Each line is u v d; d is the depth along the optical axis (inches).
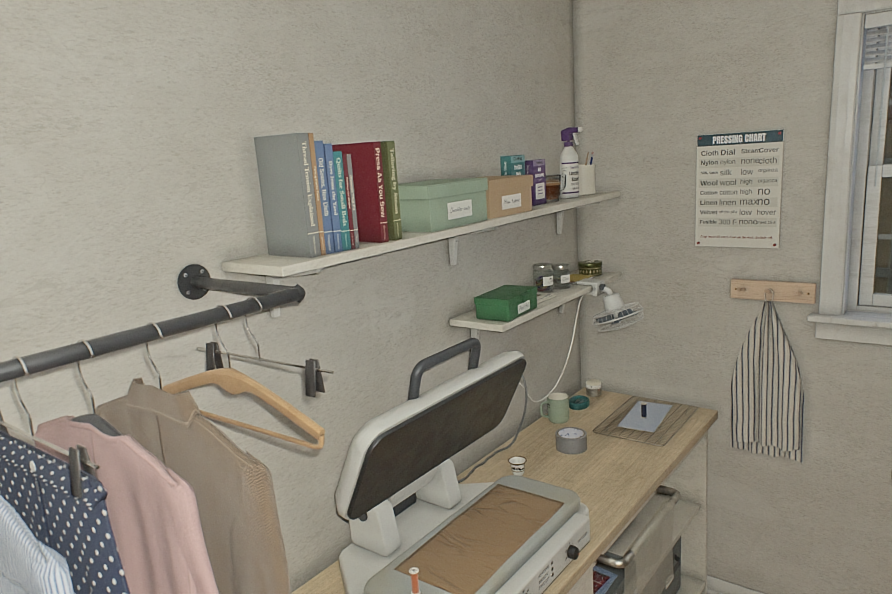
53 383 48.80
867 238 90.27
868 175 88.77
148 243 53.46
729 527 106.76
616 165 105.29
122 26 50.73
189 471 40.39
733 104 93.66
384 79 72.92
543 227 102.60
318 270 58.13
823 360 93.68
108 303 51.38
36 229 47.16
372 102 71.74
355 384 72.98
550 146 102.34
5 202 45.59
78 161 48.96
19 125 45.91
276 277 61.43
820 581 100.32
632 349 110.13
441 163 81.79
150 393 40.60
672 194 101.08
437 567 62.22
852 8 83.42
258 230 61.51
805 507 99.29
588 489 81.86
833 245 89.55
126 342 38.74
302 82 64.21
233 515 38.27
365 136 71.30
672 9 95.86
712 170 96.83
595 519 75.42
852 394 92.48
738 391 98.78
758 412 98.28
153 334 39.96
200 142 56.33
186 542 34.38
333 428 70.90
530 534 66.40
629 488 81.51
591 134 106.67
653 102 99.98
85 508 33.02
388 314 76.31
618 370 112.42
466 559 63.11
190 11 54.85
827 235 89.61
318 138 66.26
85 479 32.22
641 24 98.76
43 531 37.07
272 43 61.23
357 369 73.04
